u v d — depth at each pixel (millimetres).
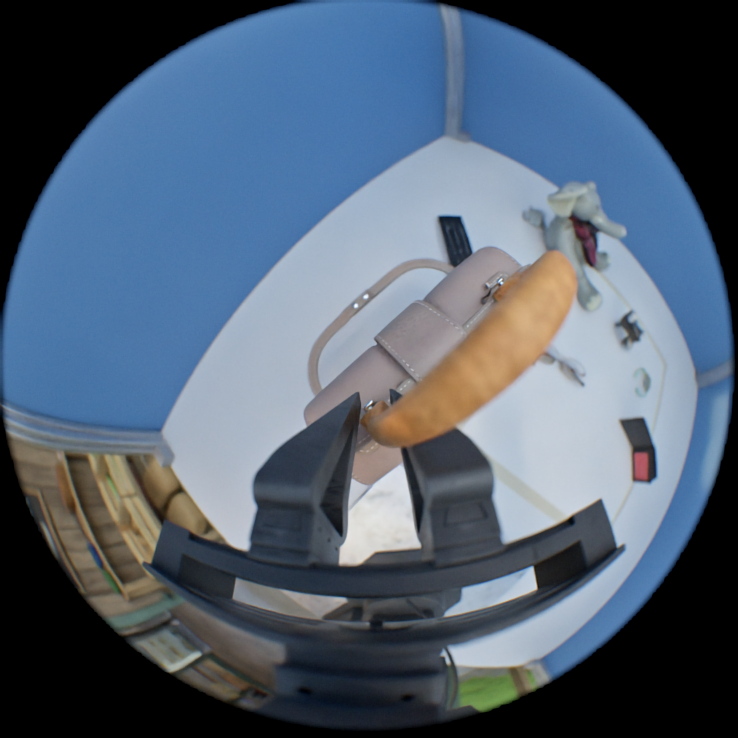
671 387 258
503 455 334
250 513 364
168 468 1124
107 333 213
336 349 408
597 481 282
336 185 430
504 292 123
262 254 418
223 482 383
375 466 167
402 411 62
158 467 1068
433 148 511
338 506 89
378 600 227
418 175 483
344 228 465
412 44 138
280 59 103
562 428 324
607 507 257
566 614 174
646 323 317
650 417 271
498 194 445
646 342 310
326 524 68
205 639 821
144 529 563
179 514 964
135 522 598
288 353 418
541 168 423
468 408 51
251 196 306
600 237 385
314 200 420
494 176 462
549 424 331
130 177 114
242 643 858
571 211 275
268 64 104
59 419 134
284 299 444
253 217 341
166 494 1025
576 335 353
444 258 420
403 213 456
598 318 350
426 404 56
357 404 126
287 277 455
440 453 68
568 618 161
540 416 337
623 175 182
